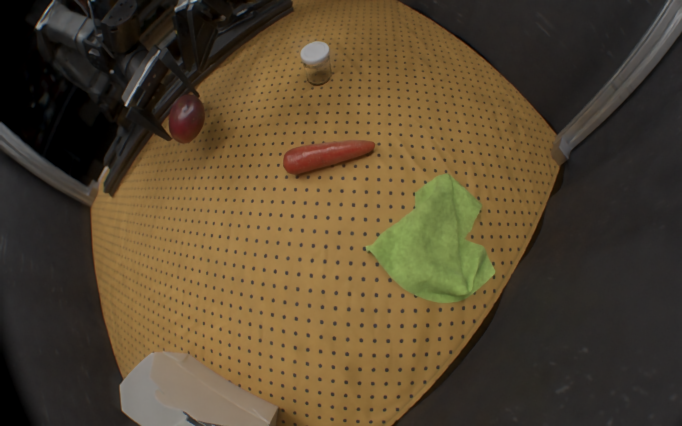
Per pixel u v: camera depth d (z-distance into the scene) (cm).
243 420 18.5
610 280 11.0
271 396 26.9
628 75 14.0
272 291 31.7
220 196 36.2
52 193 17.8
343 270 32.6
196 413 14.6
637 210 10.4
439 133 39.0
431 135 38.9
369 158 37.6
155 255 32.9
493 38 40.5
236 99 42.7
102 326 25.6
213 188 36.7
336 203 35.5
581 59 24.0
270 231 34.3
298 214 35.1
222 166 37.9
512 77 42.3
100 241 33.4
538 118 41.0
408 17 50.4
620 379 5.0
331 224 34.5
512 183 36.2
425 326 30.0
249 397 25.2
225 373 27.5
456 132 39.1
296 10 52.9
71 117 172.0
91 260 31.0
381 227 34.3
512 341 21.7
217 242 33.8
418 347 29.2
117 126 146.6
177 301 30.6
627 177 13.9
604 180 19.0
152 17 88.5
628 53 13.1
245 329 29.9
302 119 40.2
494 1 33.5
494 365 21.2
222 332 29.6
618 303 8.9
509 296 28.6
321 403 26.9
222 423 15.7
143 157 40.1
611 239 13.1
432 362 28.4
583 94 28.3
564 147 34.7
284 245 33.7
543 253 27.0
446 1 43.1
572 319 14.1
